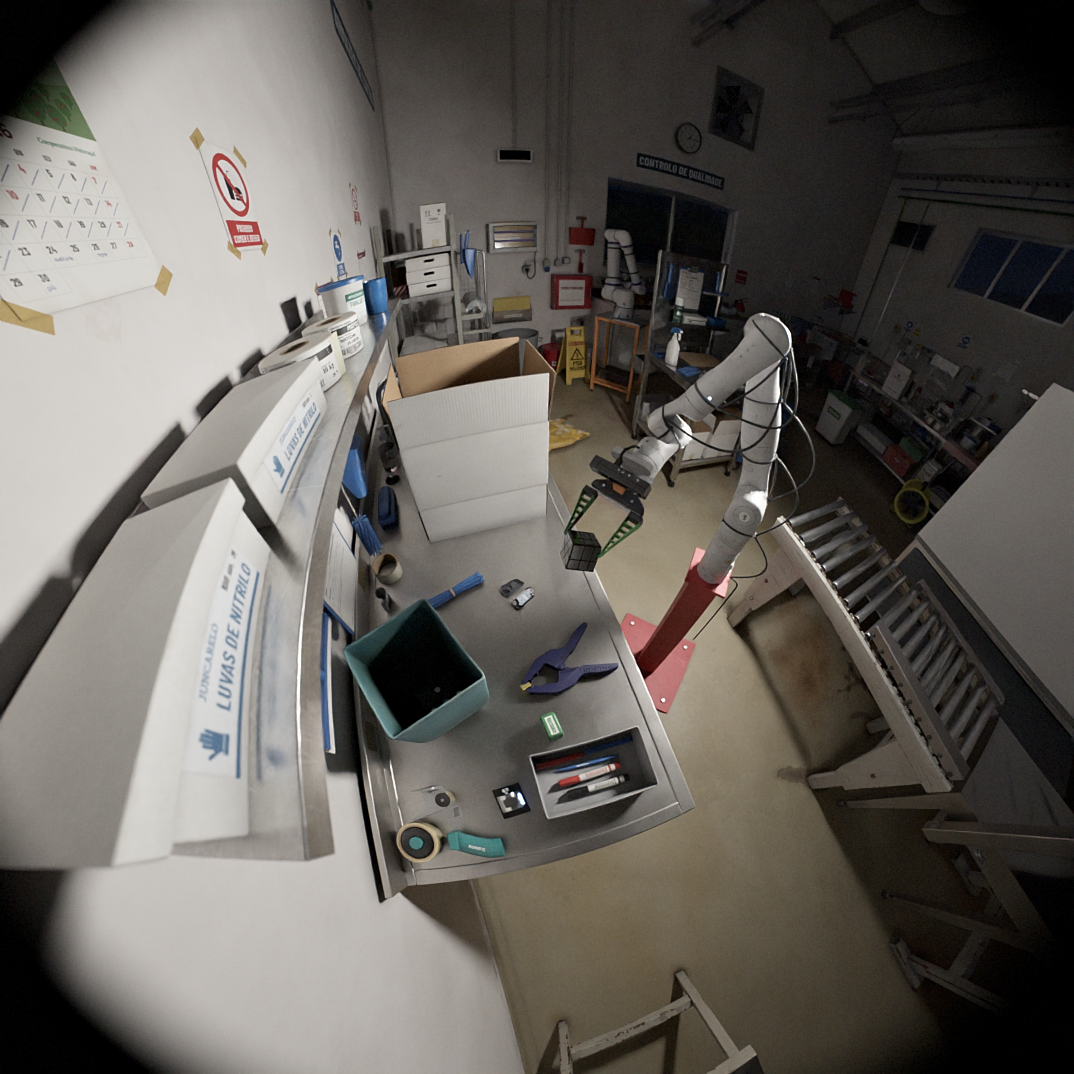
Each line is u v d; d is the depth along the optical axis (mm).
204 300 288
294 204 506
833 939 524
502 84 1445
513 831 527
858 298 3661
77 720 53
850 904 597
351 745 559
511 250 2711
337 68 566
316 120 511
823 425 3072
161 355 226
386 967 251
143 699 67
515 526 1113
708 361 2200
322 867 281
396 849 456
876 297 3328
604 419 3033
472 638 854
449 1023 265
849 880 666
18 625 78
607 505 2302
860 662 842
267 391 254
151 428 221
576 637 831
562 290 3129
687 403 662
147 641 84
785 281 3527
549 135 1890
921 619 921
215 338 329
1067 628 437
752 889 748
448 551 1042
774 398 583
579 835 521
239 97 227
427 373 951
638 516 661
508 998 494
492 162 2012
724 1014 428
